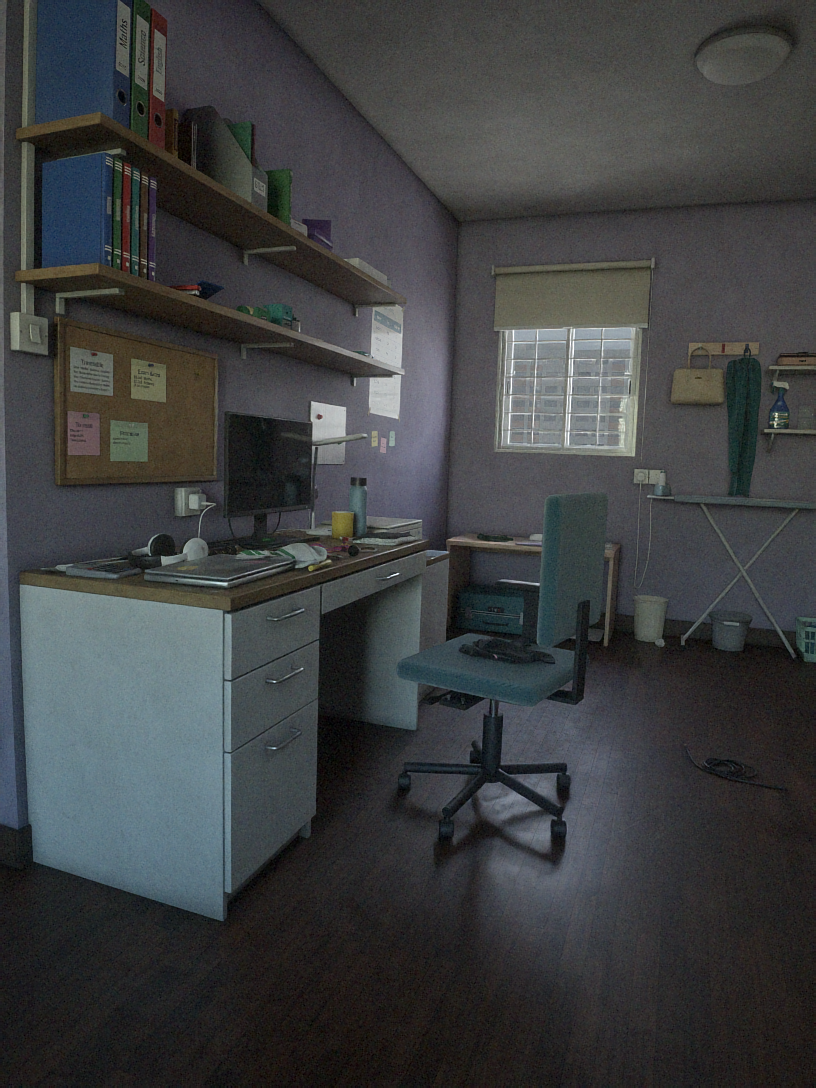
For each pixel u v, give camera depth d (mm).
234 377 2496
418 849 1934
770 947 1555
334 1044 1262
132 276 1651
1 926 1533
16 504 1694
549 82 2919
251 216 2124
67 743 1708
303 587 1807
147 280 1699
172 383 2172
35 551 1756
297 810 1862
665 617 4520
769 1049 1267
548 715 3010
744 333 4216
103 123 1527
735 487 4243
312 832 2002
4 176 1587
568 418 4702
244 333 2296
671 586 4491
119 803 1668
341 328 3243
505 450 4780
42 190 1646
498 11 2452
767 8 2343
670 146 3461
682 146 3453
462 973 1459
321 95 2908
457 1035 1293
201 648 1544
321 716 2909
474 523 4896
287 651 1755
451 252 4643
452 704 1962
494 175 3934
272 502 2426
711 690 3412
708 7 2362
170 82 2068
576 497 1933
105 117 1530
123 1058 1206
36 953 1456
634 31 2529
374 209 3480
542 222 4560
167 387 2152
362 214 3358
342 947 1527
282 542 2410
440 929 1599
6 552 1680
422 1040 1279
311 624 1865
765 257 4138
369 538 2509
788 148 3400
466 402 4840
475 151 3630
